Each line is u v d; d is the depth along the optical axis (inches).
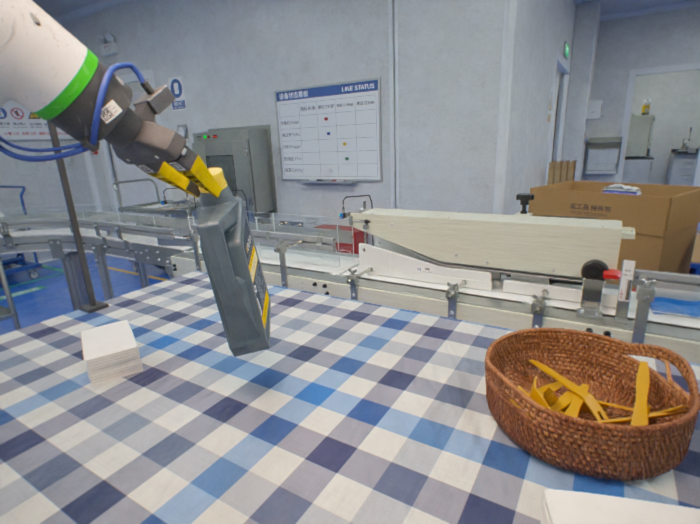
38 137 202.66
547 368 30.52
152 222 96.82
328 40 133.36
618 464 21.38
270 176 160.11
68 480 24.01
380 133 131.71
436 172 124.25
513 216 52.00
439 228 53.54
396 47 120.65
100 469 24.74
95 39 194.63
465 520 20.45
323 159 145.63
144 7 172.44
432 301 51.09
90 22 193.27
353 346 38.34
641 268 86.69
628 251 88.02
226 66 157.98
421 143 124.31
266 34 144.93
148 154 23.17
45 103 18.98
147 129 22.49
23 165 199.03
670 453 21.33
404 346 37.94
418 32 116.41
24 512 21.98
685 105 336.37
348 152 139.72
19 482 24.01
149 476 24.05
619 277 42.47
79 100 19.48
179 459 25.27
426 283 55.67
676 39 227.79
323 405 29.89
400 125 126.24
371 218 58.41
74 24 199.94
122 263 201.58
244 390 32.14
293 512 21.30
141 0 172.28
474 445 25.40
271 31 143.56
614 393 29.53
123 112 20.96
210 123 170.18
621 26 238.42
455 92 115.47
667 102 341.67
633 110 354.55
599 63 248.12
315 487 22.79
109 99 20.35
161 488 23.16
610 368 30.32
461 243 52.53
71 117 19.83
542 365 30.99
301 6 135.17
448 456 24.61
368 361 35.61
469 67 111.93
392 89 126.48
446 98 117.15
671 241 85.54
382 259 58.91
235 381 33.43
